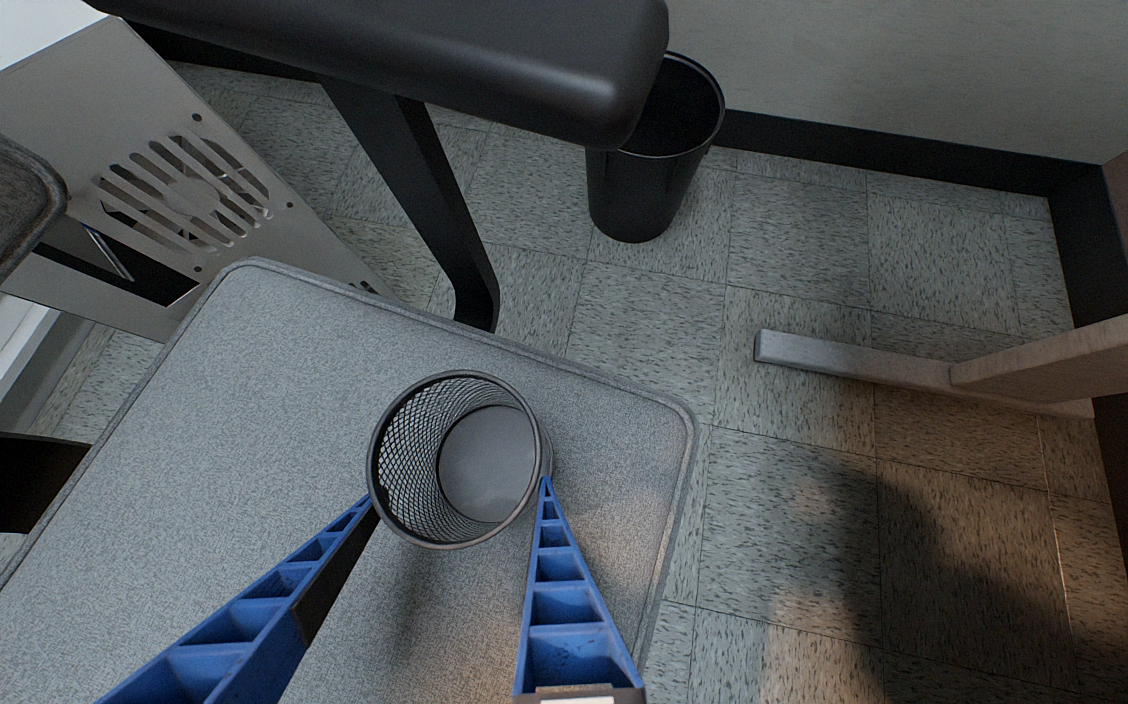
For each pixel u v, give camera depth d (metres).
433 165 0.214
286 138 0.963
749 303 0.829
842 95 0.794
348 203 0.904
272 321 0.314
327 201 0.906
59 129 0.313
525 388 0.300
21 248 0.231
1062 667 0.630
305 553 0.156
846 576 0.669
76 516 0.270
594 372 0.315
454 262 0.318
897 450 0.735
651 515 0.274
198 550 0.258
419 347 0.313
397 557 0.255
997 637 0.642
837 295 0.835
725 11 0.699
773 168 0.940
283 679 0.126
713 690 0.619
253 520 0.260
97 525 0.267
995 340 0.804
